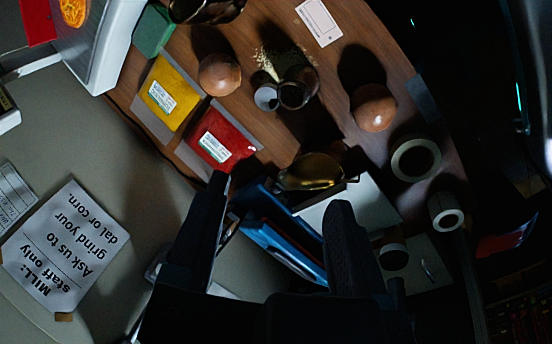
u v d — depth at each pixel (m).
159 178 0.566
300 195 0.521
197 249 0.084
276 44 0.341
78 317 0.285
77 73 0.363
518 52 0.184
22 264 0.249
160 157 0.591
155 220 0.507
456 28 0.639
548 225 1.146
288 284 0.700
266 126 0.439
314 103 0.384
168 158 0.582
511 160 1.048
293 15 0.306
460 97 0.993
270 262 0.696
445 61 0.923
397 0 0.683
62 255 0.317
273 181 0.495
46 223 0.317
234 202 0.518
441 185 0.395
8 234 0.249
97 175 0.445
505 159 1.063
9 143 0.302
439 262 0.555
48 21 0.286
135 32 0.353
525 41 0.161
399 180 0.421
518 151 0.998
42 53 0.321
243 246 0.656
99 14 0.272
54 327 0.242
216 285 0.533
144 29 0.346
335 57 0.328
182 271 0.073
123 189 0.480
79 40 0.312
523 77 0.196
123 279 0.388
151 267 0.422
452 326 0.516
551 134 0.186
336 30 0.302
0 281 0.204
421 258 0.565
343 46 0.314
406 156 0.387
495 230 0.859
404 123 0.354
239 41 0.353
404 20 0.886
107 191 0.449
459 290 0.587
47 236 0.309
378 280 0.094
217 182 0.121
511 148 1.010
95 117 0.493
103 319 0.318
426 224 0.463
